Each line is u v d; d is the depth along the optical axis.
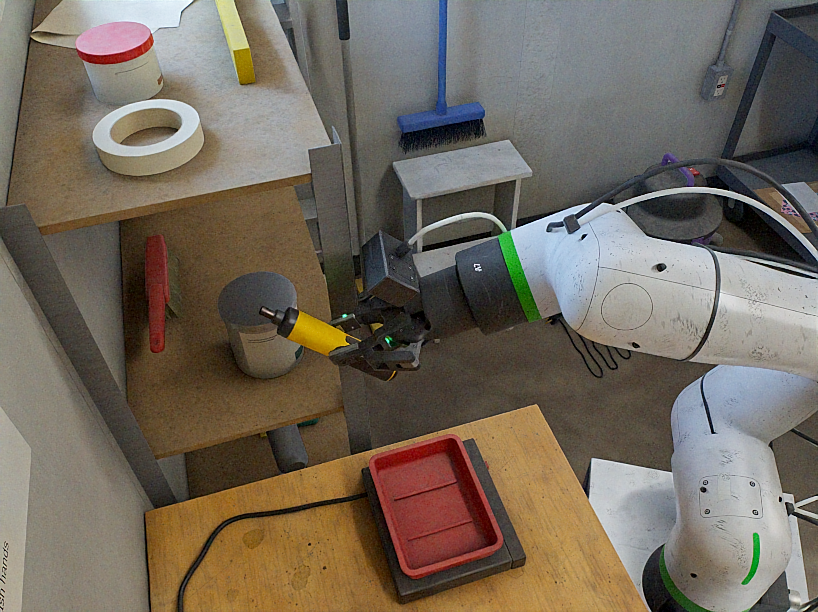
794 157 2.765
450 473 0.979
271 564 0.927
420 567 0.887
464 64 2.137
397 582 0.878
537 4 2.071
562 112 2.376
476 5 2.017
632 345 0.629
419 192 2.131
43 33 0.971
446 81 2.159
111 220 0.701
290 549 0.941
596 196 2.705
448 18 2.019
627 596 0.889
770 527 0.861
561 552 0.931
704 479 0.925
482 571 0.888
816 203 2.554
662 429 2.119
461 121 2.174
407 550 0.903
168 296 1.113
